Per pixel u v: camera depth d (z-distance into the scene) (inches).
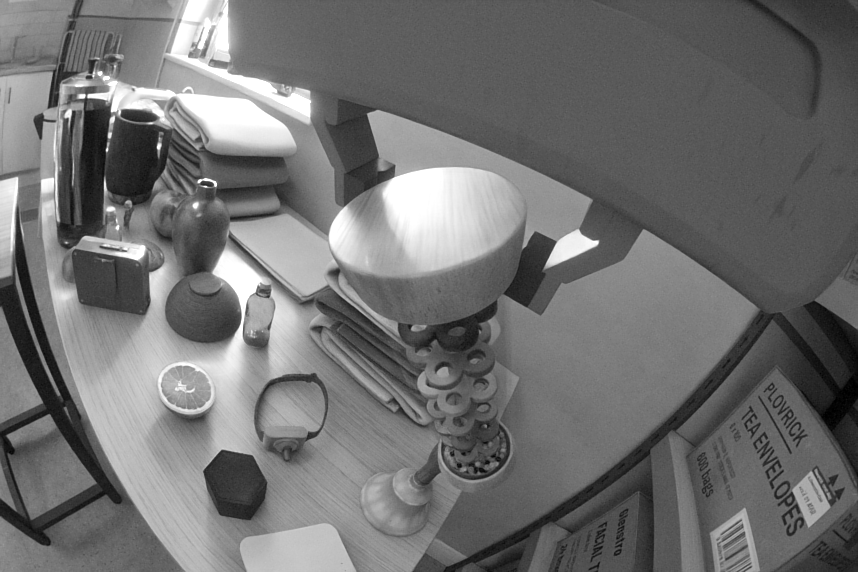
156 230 19.04
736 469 12.19
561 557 21.96
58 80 44.57
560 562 21.38
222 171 21.42
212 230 16.30
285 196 32.71
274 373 15.69
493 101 2.49
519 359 25.70
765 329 16.15
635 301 20.77
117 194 17.95
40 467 16.41
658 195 2.17
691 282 18.59
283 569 7.69
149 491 7.71
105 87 10.13
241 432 12.15
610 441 23.64
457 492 14.49
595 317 22.33
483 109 2.58
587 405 23.96
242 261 21.50
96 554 14.77
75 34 39.53
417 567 35.37
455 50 2.37
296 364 16.90
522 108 2.40
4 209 9.25
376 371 17.19
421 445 16.18
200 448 10.46
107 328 11.56
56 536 12.04
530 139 2.52
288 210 30.79
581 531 22.98
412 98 2.85
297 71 3.32
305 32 2.93
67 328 9.80
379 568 9.82
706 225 2.03
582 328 22.93
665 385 20.75
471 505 32.06
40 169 46.20
